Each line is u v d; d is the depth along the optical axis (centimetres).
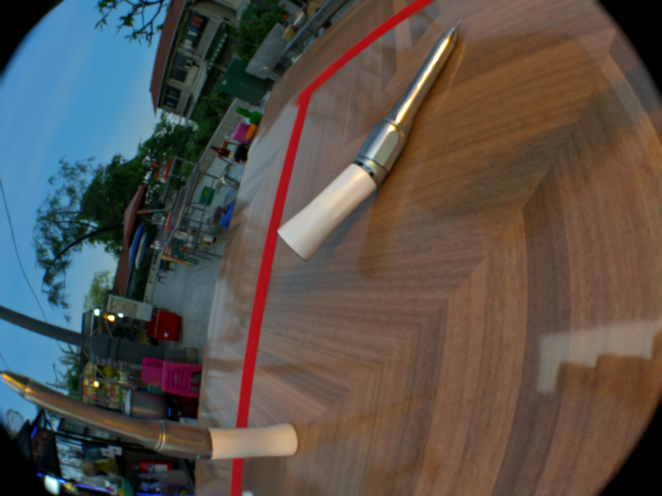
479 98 10.7
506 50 9.5
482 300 8.9
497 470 5.9
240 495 18.1
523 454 5.5
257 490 16.3
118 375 408.0
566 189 6.9
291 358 17.7
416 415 9.4
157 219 274.9
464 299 9.5
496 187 9.4
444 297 10.2
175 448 9.9
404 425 9.6
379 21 21.4
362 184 13.8
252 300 25.6
